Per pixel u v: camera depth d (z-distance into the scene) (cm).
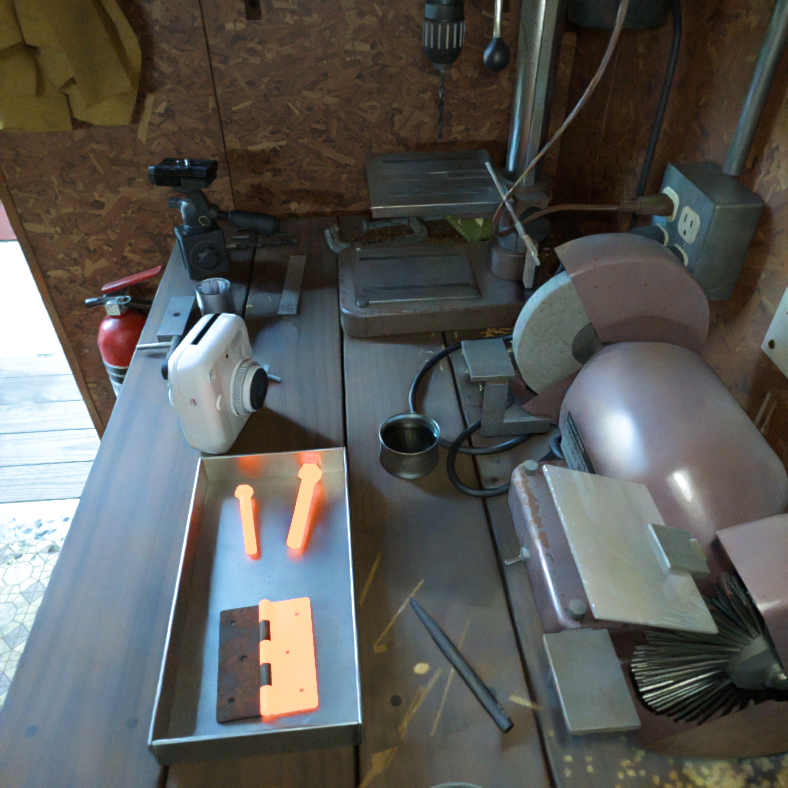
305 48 99.7
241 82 102.1
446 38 67.6
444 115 107.7
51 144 105.8
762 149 58.7
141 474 65.0
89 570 56.4
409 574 55.8
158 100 102.8
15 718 46.9
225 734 42.5
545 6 66.1
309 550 57.4
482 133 110.1
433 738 45.5
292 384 75.6
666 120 75.6
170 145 107.4
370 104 105.7
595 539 51.0
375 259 89.9
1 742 45.6
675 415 42.0
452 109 107.2
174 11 95.3
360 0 96.2
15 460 191.4
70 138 105.5
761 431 61.1
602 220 96.2
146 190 111.9
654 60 77.7
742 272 62.7
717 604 32.6
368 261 89.6
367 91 104.4
